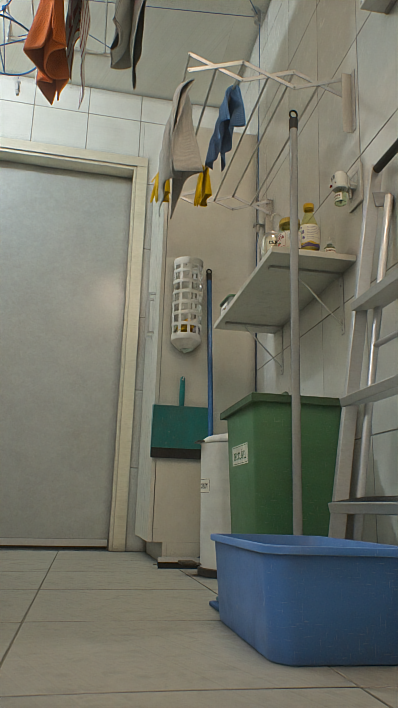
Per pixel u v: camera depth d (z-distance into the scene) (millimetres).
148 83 3449
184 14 2971
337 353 1760
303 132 2234
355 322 1400
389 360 1450
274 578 862
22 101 3390
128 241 3419
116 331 3274
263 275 1802
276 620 853
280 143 2522
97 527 3005
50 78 2449
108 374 3207
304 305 2052
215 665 827
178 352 2570
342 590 864
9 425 3043
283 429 1544
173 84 3450
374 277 1563
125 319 3193
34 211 3353
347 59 1870
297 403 1440
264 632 876
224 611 1118
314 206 2051
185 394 2530
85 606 1284
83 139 3407
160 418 2437
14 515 2944
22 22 3056
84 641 952
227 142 2009
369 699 703
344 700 696
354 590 867
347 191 1716
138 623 1110
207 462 1991
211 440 1988
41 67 2414
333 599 859
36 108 3397
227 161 2853
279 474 1517
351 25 1862
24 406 3080
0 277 3222
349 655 850
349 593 865
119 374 3218
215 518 1915
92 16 3002
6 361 3119
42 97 3421
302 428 1554
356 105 1771
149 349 2904
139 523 2717
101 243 3384
